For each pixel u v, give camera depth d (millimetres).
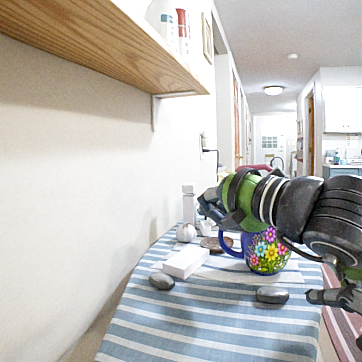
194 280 391
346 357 991
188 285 376
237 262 447
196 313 302
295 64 2824
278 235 240
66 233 342
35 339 273
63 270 332
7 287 242
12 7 187
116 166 475
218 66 2320
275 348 227
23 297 261
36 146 288
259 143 7696
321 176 3053
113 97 454
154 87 541
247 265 405
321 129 3000
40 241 294
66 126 339
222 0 1517
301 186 228
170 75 450
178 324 281
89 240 394
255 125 7642
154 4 437
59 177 330
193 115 1011
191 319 290
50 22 216
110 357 224
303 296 316
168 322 285
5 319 237
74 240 359
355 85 2719
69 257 346
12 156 254
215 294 346
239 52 2540
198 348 238
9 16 199
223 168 2250
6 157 246
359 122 2662
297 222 215
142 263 458
